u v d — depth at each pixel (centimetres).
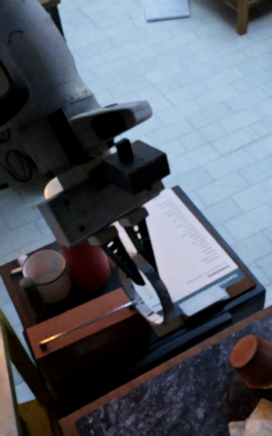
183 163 217.6
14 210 209.7
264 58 259.1
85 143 50.8
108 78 260.8
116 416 78.6
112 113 49.6
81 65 270.3
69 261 101.6
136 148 45.4
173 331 101.2
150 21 291.3
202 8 294.9
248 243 188.5
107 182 49.7
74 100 51.1
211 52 266.7
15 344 110.3
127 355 98.8
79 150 49.9
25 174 222.4
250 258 184.3
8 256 195.1
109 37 284.8
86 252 98.4
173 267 110.1
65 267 103.5
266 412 75.2
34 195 214.0
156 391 80.5
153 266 57.3
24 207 210.2
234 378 80.6
